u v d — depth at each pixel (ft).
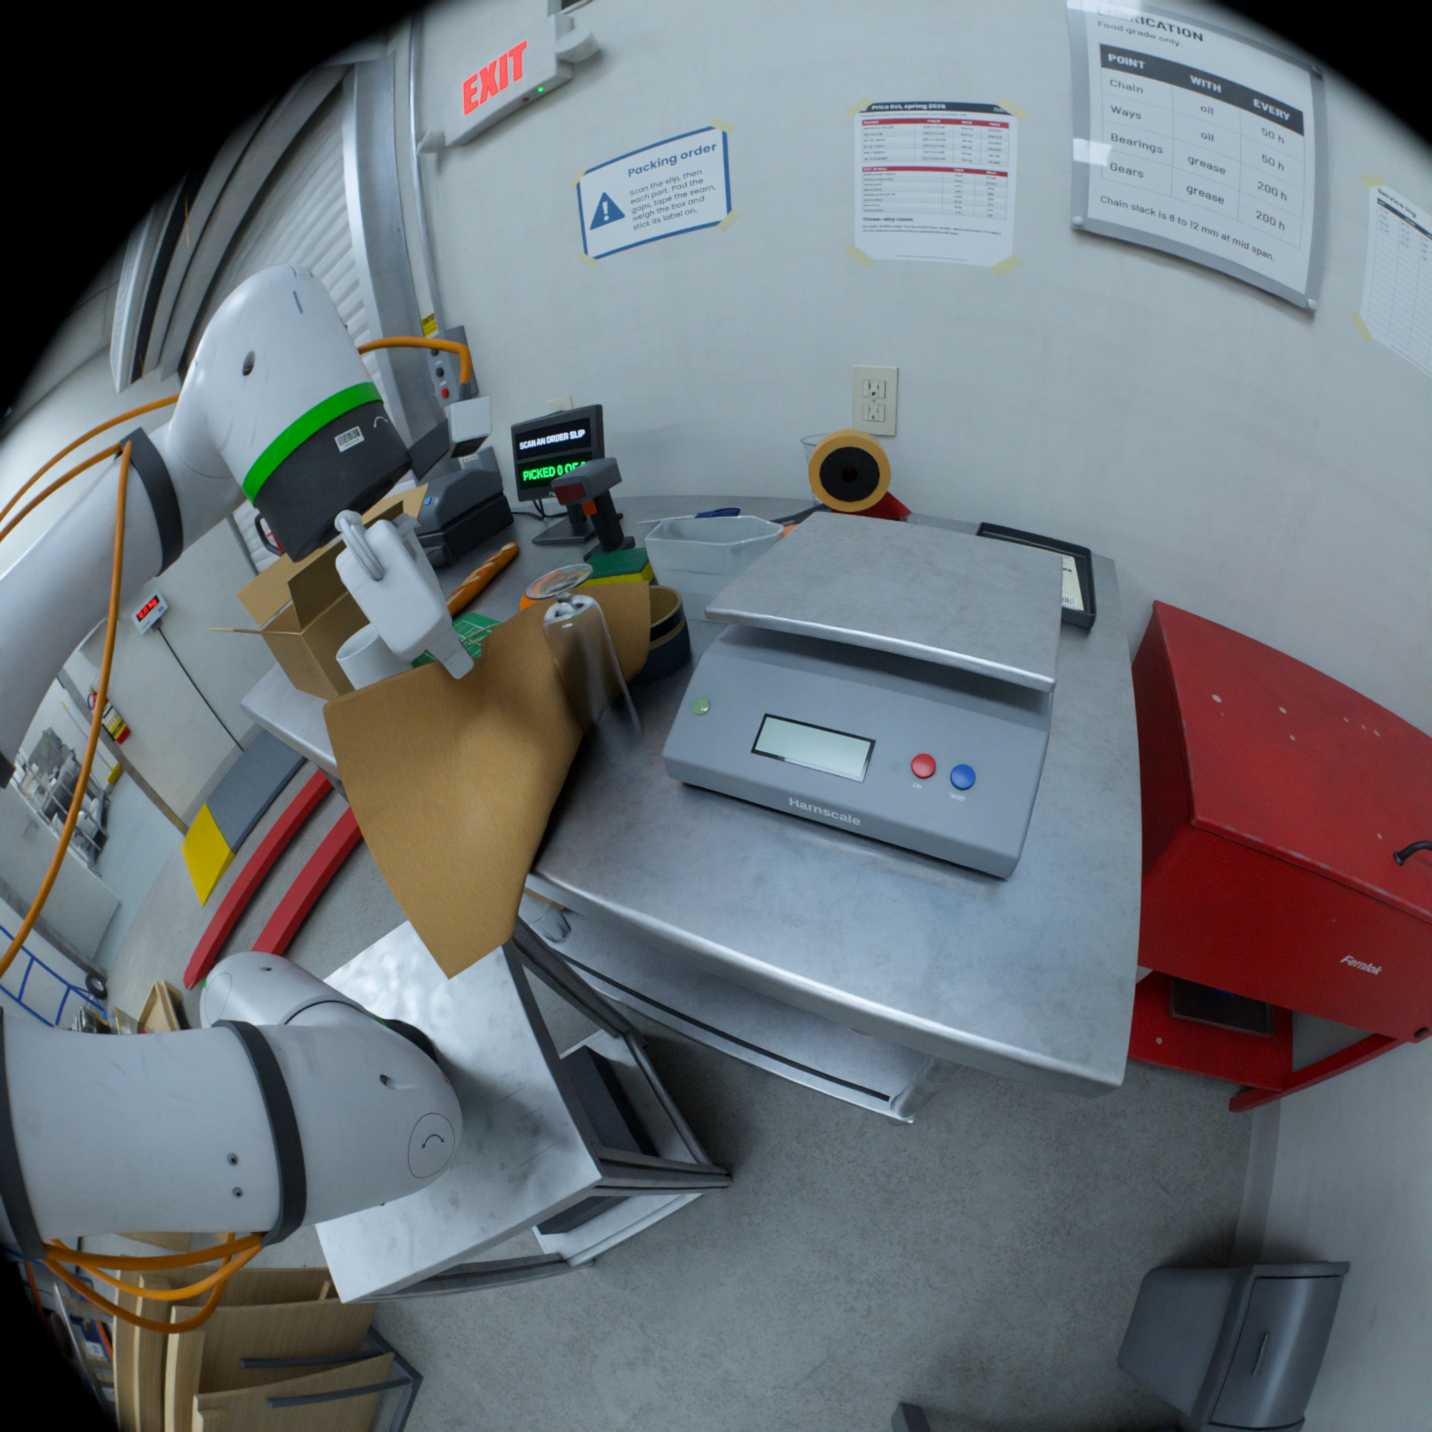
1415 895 1.083
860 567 1.247
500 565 2.270
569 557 2.292
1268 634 2.029
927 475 2.258
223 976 0.757
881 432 2.137
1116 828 1.186
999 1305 2.520
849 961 1.015
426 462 0.681
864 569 1.240
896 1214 2.983
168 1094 0.274
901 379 1.889
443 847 1.004
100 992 2.806
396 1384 1.546
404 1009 1.564
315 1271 1.741
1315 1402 0.780
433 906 0.990
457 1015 1.568
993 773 1.053
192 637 4.548
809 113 0.758
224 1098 0.374
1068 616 1.724
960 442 2.055
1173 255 0.893
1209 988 3.079
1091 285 1.189
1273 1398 0.850
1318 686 1.778
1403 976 1.294
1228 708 1.624
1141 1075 3.410
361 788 0.859
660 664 1.516
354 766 0.837
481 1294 2.424
